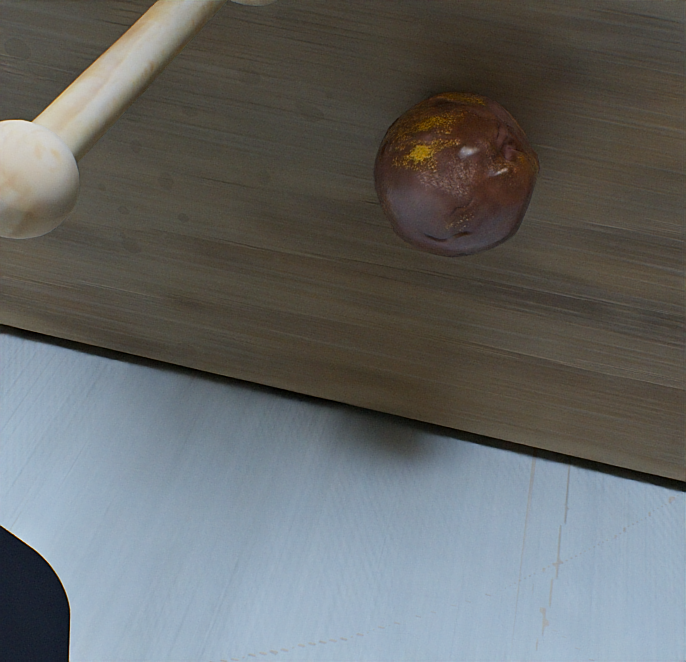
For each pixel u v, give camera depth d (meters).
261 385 0.271
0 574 0.087
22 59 0.221
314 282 0.241
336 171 0.221
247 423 0.260
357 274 0.237
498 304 0.233
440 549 0.235
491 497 0.249
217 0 0.150
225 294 0.249
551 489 0.253
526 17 0.192
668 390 0.237
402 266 0.232
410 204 0.187
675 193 0.207
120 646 0.208
